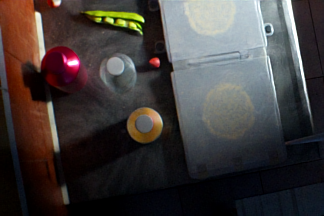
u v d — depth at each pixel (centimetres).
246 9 159.5
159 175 154.2
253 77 158.6
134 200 239.2
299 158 161.6
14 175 101.0
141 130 133.3
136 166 153.2
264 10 162.6
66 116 150.6
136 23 154.9
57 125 149.9
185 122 154.4
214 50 157.1
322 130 256.3
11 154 102.0
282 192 157.0
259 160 157.4
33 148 122.7
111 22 153.3
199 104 155.4
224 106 156.6
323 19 259.8
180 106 154.4
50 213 127.4
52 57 123.3
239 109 157.3
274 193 156.6
